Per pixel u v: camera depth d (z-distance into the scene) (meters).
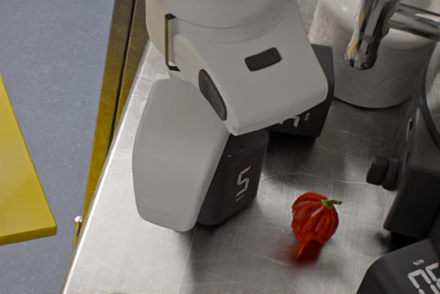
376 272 0.790
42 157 1.988
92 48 2.188
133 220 0.852
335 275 0.850
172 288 0.818
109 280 0.813
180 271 0.829
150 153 0.719
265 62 0.683
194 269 0.832
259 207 0.881
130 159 0.891
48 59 2.148
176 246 0.843
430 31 0.823
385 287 0.784
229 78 0.679
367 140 0.949
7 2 2.233
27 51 2.153
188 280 0.825
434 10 0.931
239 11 0.667
